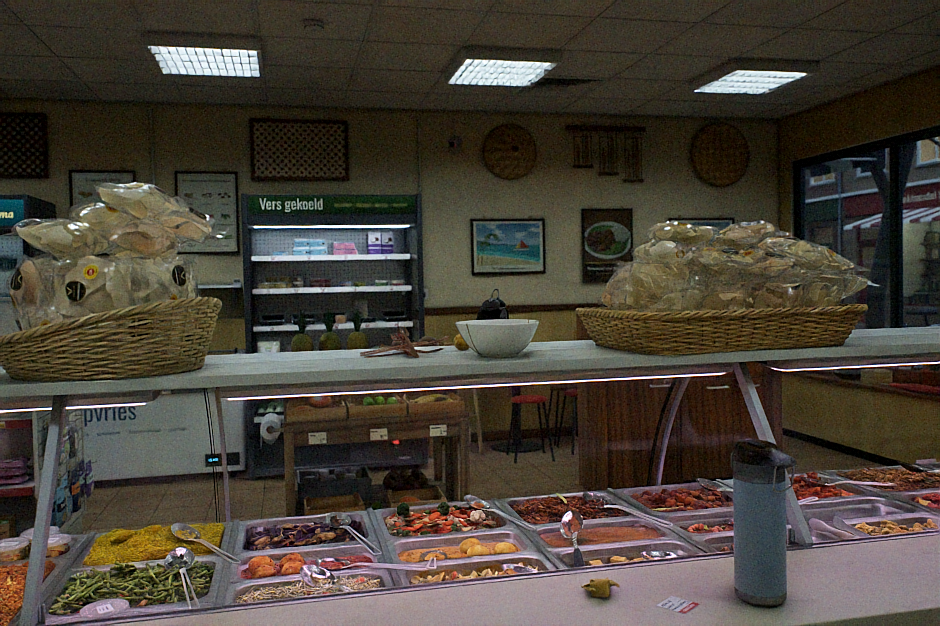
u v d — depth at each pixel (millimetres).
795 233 7025
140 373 1413
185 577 1664
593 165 6738
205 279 6132
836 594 1309
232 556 1766
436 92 5895
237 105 6152
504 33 4524
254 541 1927
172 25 4263
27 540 1840
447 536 1896
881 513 2139
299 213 5510
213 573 1694
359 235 6222
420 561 1803
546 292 6745
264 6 4000
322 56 4900
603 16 4268
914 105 5638
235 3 3950
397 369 1497
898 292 5883
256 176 6172
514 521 1970
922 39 4829
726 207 7097
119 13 4060
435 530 1974
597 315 1767
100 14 4070
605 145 6829
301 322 4156
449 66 5154
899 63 5354
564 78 5552
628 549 1805
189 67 4815
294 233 6111
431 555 1837
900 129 5771
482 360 1585
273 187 6227
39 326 1341
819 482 2283
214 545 1843
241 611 1292
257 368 1526
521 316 6698
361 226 5728
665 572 1421
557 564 1684
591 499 2136
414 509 2146
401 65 5142
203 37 4406
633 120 6880
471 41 4661
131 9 3993
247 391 1584
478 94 5982
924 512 2006
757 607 1264
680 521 2028
